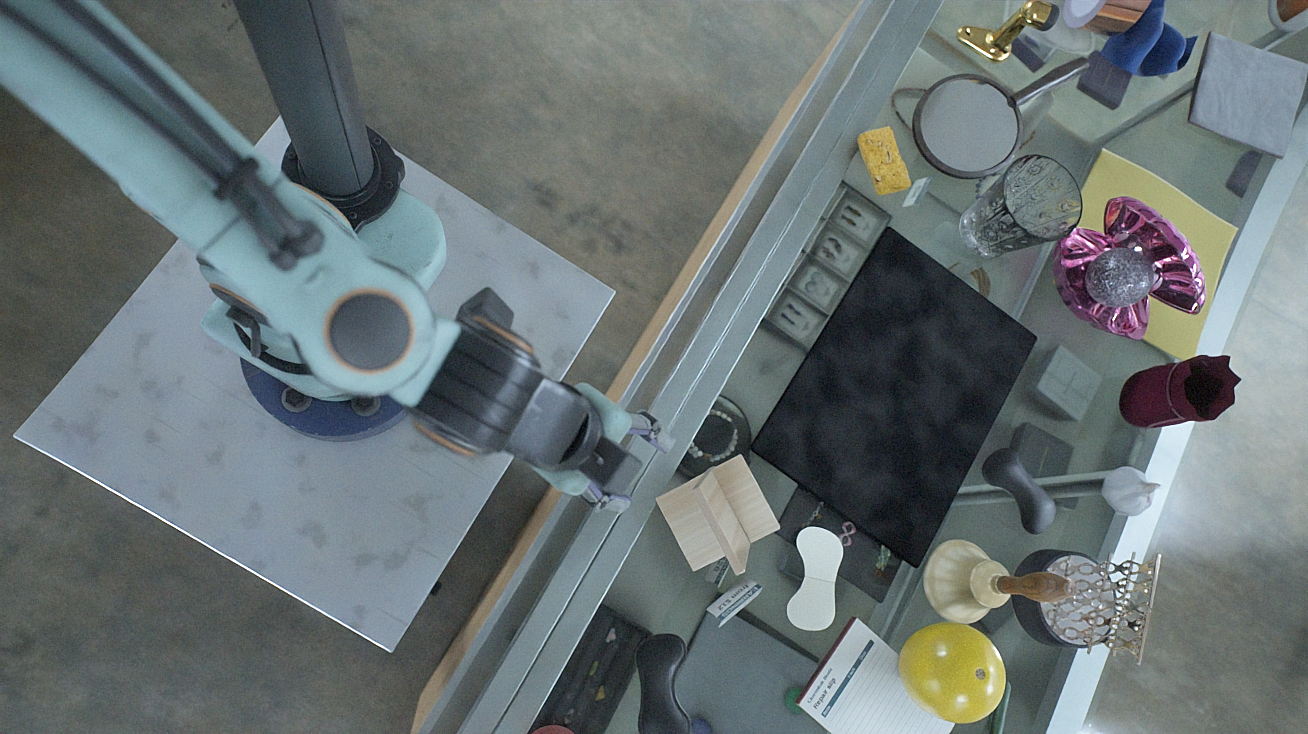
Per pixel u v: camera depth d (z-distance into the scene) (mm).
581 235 1823
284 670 1530
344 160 571
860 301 855
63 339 1559
